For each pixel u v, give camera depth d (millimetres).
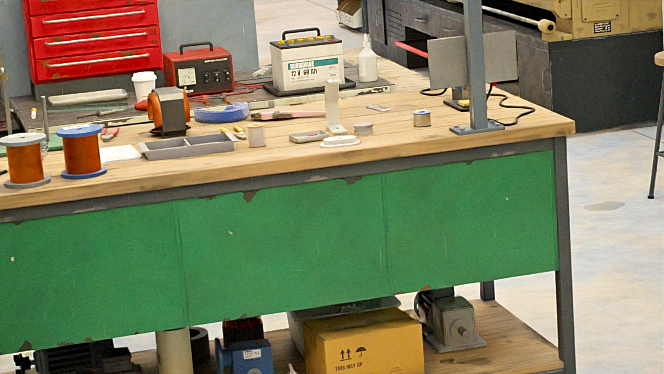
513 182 4828
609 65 8633
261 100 6396
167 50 7052
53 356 5047
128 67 6778
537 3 9039
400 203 4751
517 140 4779
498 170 4809
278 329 5937
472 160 4781
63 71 6713
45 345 4566
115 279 4579
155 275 4606
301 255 4705
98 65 6744
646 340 5539
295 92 6444
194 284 4641
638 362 5342
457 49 4723
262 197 4641
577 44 8561
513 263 4881
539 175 4845
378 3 11419
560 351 4996
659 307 5863
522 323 5361
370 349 4883
